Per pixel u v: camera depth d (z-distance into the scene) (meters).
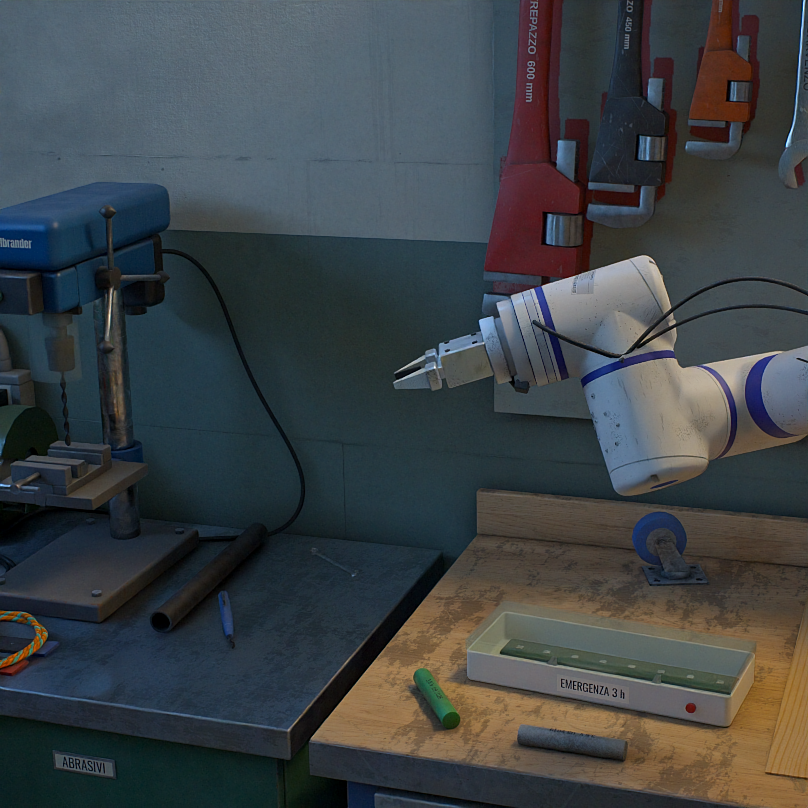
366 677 1.953
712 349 2.219
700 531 2.302
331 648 2.129
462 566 2.296
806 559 2.261
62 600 2.232
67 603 2.229
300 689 2.013
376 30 2.287
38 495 2.230
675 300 2.217
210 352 2.523
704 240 2.180
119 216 2.246
